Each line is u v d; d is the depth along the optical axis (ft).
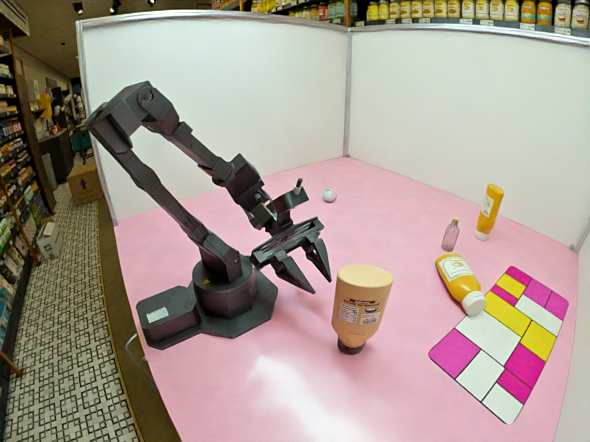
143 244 2.394
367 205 3.089
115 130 0.865
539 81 1.958
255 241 2.466
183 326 1.499
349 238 2.498
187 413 1.071
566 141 1.929
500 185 2.778
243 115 3.345
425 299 1.776
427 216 2.853
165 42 2.347
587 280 1.439
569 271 1.818
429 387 1.177
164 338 1.436
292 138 3.983
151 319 1.402
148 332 1.359
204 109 2.989
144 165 1.031
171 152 2.947
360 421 1.059
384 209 3.002
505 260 2.085
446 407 1.051
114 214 2.693
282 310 1.747
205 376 1.282
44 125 13.925
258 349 1.469
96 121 0.765
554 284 1.708
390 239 2.470
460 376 1.192
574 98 1.704
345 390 1.224
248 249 2.357
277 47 3.198
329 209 3.005
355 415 1.091
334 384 1.260
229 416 1.084
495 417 0.926
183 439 0.941
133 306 1.695
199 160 1.301
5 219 4.882
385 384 1.234
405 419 1.036
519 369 1.129
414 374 1.265
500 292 1.731
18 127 6.526
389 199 3.233
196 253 2.294
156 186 1.110
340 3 4.361
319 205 3.091
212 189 3.494
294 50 3.367
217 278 1.625
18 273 4.826
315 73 3.745
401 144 3.834
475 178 3.045
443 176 3.435
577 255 2.015
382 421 1.045
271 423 1.064
